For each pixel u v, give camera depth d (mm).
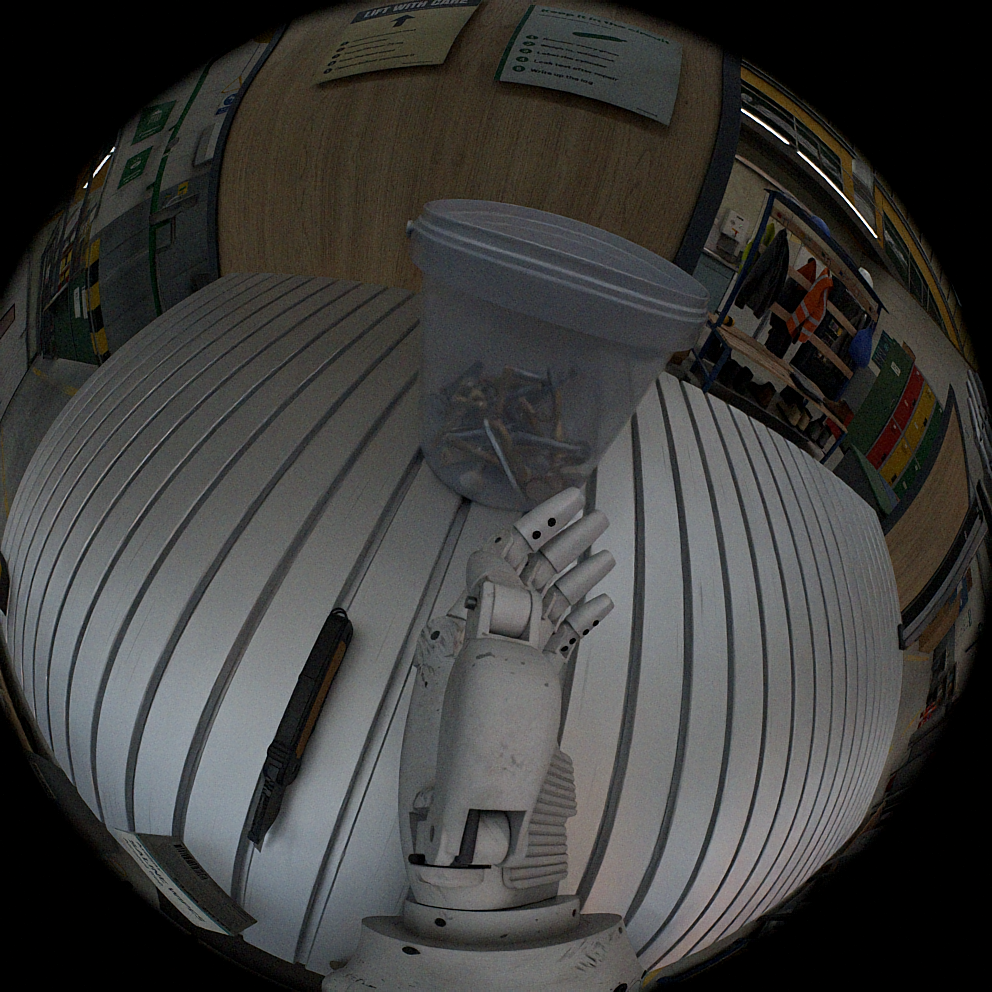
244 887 84
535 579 154
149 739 130
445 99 338
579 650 239
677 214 429
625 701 230
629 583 279
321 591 231
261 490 269
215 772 138
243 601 213
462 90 316
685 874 124
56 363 1371
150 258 935
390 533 269
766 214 1239
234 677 181
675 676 234
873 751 140
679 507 356
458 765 52
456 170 470
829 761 169
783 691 231
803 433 2102
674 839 150
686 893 108
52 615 131
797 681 238
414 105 352
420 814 75
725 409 521
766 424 2265
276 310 457
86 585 170
